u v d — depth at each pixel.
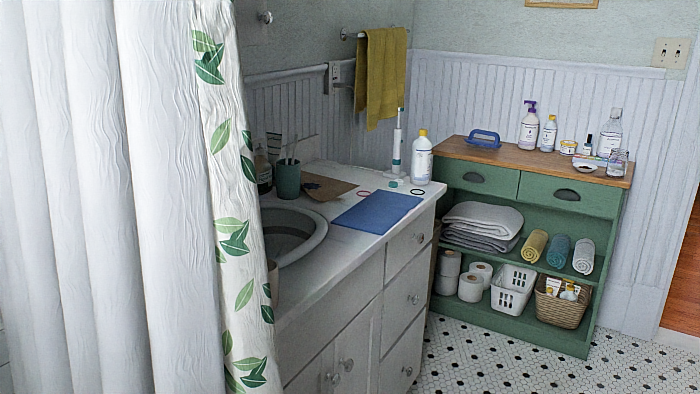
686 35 1.934
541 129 2.288
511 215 2.324
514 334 2.300
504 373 2.084
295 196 1.505
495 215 2.298
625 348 2.259
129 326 0.649
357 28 1.995
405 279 1.583
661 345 2.287
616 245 2.278
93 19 0.528
